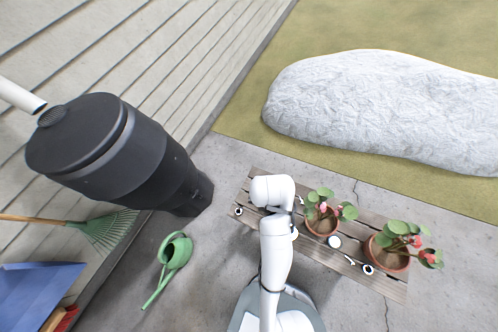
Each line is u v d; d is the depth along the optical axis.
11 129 0.691
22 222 0.807
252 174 0.906
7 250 0.798
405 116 1.318
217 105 1.830
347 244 0.699
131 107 0.744
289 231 0.349
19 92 0.608
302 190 0.827
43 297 0.913
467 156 1.213
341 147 1.499
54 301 0.949
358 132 1.402
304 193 0.819
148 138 0.752
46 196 0.852
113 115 0.650
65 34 0.733
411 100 1.334
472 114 1.219
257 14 1.940
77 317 1.213
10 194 0.744
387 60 1.559
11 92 0.595
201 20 1.312
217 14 1.426
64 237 0.981
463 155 1.217
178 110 1.405
